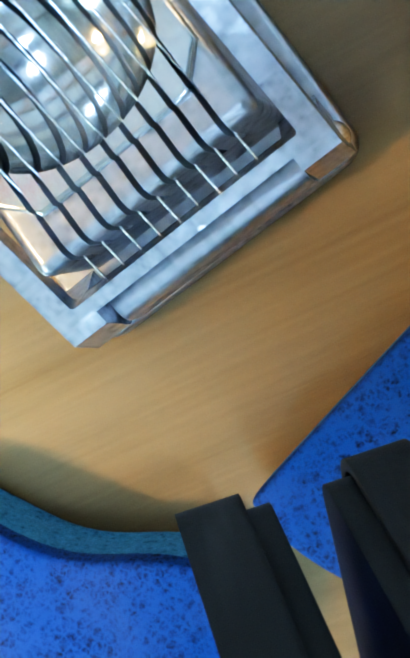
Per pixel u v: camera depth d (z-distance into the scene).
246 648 0.063
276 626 0.063
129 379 0.285
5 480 0.300
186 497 0.285
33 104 0.253
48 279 0.255
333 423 0.243
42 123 0.252
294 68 0.254
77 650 0.270
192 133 0.233
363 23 0.255
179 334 0.279
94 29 0.246
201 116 0.229
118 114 0.242
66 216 0.242
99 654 0.268
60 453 0.294
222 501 0.075
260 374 0.275
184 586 0.259
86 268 0.265
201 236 0.254
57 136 0.253
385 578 0.067
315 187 0.258
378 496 0.072
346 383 0.268
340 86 0.259
